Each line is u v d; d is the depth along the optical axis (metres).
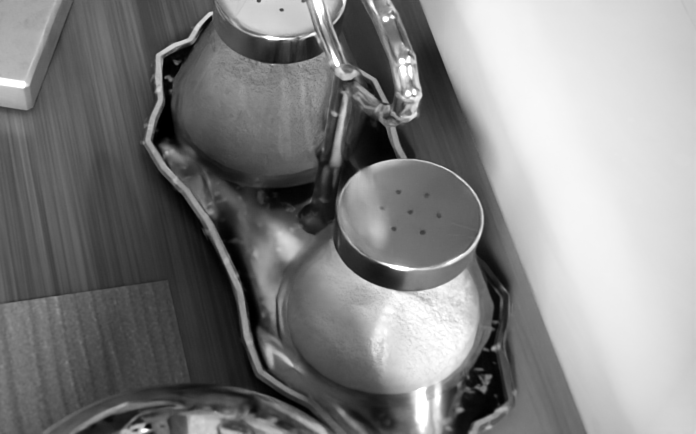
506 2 0.422
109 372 0.437
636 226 0.377
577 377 0.387
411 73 0.355
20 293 0.452
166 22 0.517
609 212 0.379
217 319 0.449
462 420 0.427
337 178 0.441
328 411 0.427
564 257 0.384
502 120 0.413
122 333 0.444
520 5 0.420
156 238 0.465
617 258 0.373
